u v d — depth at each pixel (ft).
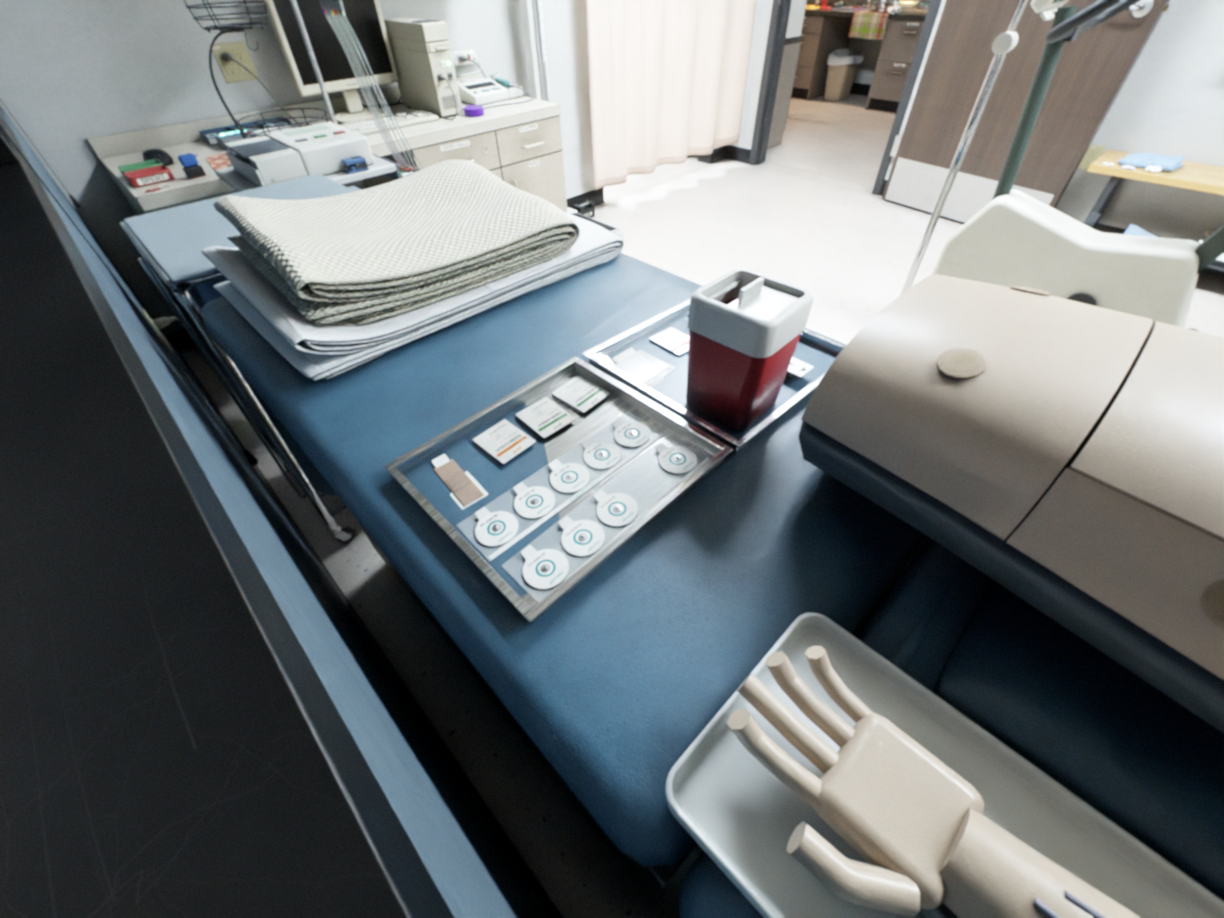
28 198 1.822
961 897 0.934
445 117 7.018
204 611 0.658
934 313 1.563
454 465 2.004
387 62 6.950
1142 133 8.276
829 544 1.718
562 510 1.833
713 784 1.209
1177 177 7.538
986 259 6.153
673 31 12.750
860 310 7.908
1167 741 1.271
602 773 1.271
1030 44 8.313
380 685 2.076
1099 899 0.891
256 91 6.594
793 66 13.197
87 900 0.458
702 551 1.699
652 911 3.037
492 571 1.601
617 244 3.287
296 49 6.247
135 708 0.574
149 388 1.176
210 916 0.448
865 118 16.370
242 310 2.770
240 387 3.625
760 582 1.618
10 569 0.709
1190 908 1.040
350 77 6.750
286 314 2.362
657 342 2.563
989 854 0.941
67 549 0.731
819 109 17.365
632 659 1.452
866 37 16.169
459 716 3.831
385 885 0.461
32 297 1.283
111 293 2.347
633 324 2.717
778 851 1.118
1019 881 0.908
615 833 1.233
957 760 1.234
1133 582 1.113
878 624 1.554
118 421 0.932
